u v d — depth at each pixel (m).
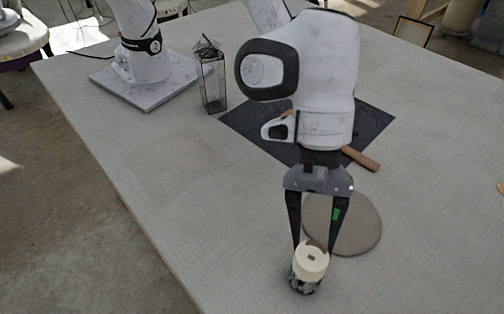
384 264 0.597
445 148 0.819
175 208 0.677
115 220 1.560
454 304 0.549
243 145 0.814
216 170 0.754
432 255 0.611
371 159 0.766
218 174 0.745
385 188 0.724
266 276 0.577
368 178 0.744
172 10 2.403
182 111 0.907
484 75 1.070
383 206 0.689
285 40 0.402
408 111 0.925
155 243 0.620
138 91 0.947
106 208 1.607
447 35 3.051
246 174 0.746
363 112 0.917
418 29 2.595
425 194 0.714
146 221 0.653
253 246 0.618
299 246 0.504
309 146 0.433
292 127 0.425
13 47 1.907
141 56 0.920
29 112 2.132
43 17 3.180
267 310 0.536
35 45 1.966
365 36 1.261
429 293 0.561
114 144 0.809
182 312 1.269
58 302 1.289
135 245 1.468
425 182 0.738
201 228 0.644
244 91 0.445
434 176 0.752
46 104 2.197
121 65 1.009
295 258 0.492
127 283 1.346
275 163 0.772
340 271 0.586
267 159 0.781
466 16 2.791
